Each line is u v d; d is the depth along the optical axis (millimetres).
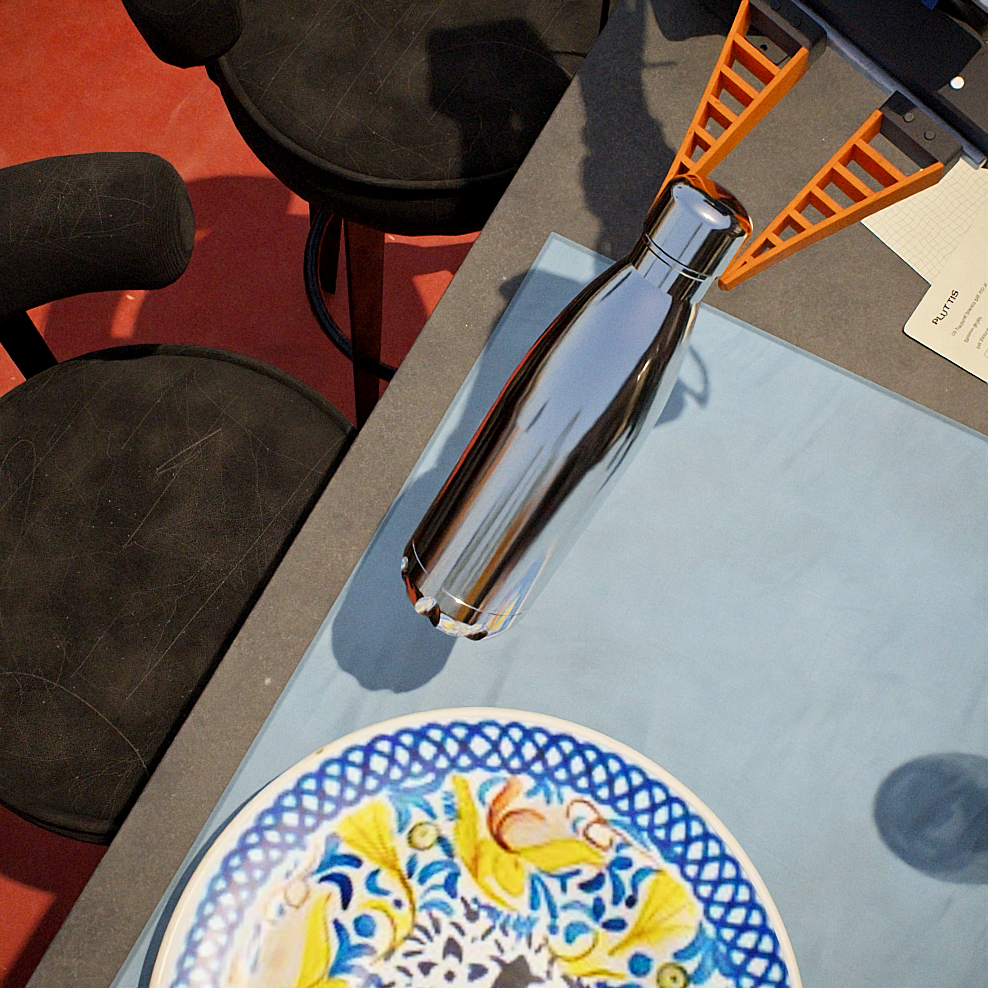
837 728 896
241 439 1204
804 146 1037
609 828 823
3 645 1144
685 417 965
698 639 914
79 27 2281
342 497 944
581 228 1013
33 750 1121
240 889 807
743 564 931
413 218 1336
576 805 827
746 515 942
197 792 880
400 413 965
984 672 909
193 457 1199
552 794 829
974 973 849
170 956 788
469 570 724
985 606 923
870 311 994
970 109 635
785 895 862
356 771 828
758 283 1000
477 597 731
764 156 1034
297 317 2116
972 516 943
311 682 902
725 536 937
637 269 657
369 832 824
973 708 901
